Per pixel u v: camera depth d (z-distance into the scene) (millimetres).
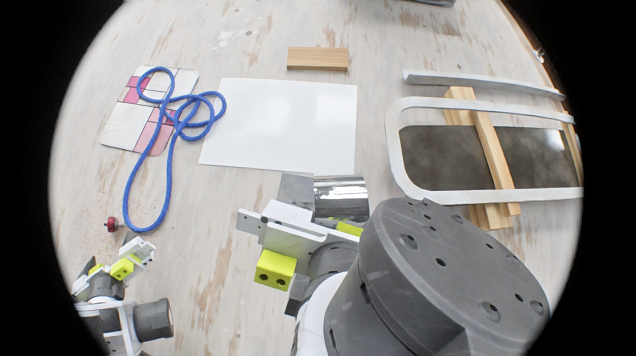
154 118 557
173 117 536
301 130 547
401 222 68
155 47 634
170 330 309
